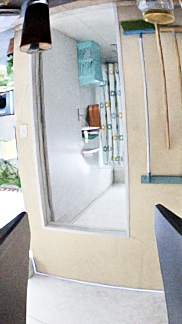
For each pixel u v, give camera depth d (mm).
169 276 83
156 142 1873
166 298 85
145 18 405
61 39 2501
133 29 1673
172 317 75
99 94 3959
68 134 2756
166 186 1911
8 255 78
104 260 2237
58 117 2538
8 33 2245
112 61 4107
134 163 1965
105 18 2135
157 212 100
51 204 2473
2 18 495
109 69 3805
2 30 2107
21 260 89
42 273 2546
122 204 3807
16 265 84
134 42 1763
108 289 2233
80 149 3059
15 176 7514
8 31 2183
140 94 1840
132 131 1921
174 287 77
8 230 83
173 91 1749
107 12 1972
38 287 2287
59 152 2578
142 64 1727
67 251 2359
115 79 3838
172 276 80
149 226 2023
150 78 1787
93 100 3929
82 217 3367
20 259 89
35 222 2421
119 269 2203
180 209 1905
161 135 1849
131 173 1990
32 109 2180
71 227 2342
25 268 93
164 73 1618
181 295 70
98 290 2226
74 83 2857
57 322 1751
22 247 92
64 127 2665
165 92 1669
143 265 2111
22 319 78
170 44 1669
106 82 3883
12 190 7244
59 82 2525
